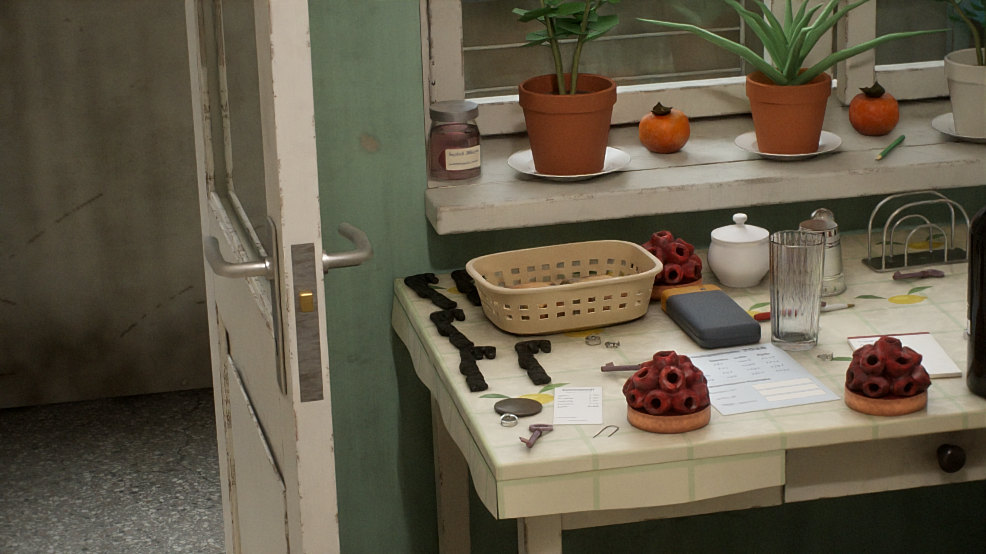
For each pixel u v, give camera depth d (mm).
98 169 4857
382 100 3225
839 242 3155
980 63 3404
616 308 3049
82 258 4906
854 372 2750
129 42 4792
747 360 2926
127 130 4845
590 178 3286
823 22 3391
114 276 4931
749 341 2981
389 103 3228
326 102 3210
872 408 2739
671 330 3044
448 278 3279
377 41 3199
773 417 2746
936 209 3442
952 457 2775
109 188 4873
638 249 3144
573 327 3041
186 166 4892
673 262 3153
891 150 3382
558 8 3197
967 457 2816
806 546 3565
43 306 4919
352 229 2552
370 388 3346
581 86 3349
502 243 3322
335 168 3240
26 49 4753
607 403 2807
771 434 2700
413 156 3257
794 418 2741
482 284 3028
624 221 3349
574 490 2667
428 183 3298
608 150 3370
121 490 4530
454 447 3299
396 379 3350
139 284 4947
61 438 4794
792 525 3549
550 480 2657
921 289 3166
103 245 4907
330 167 3238
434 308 3159
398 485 3400
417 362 3114
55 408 4957
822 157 3358
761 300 3145
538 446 2687
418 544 3434
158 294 4962
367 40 3196
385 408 3360
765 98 3313
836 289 3156
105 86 4808
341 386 3337
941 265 3260
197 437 4777
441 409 2959
